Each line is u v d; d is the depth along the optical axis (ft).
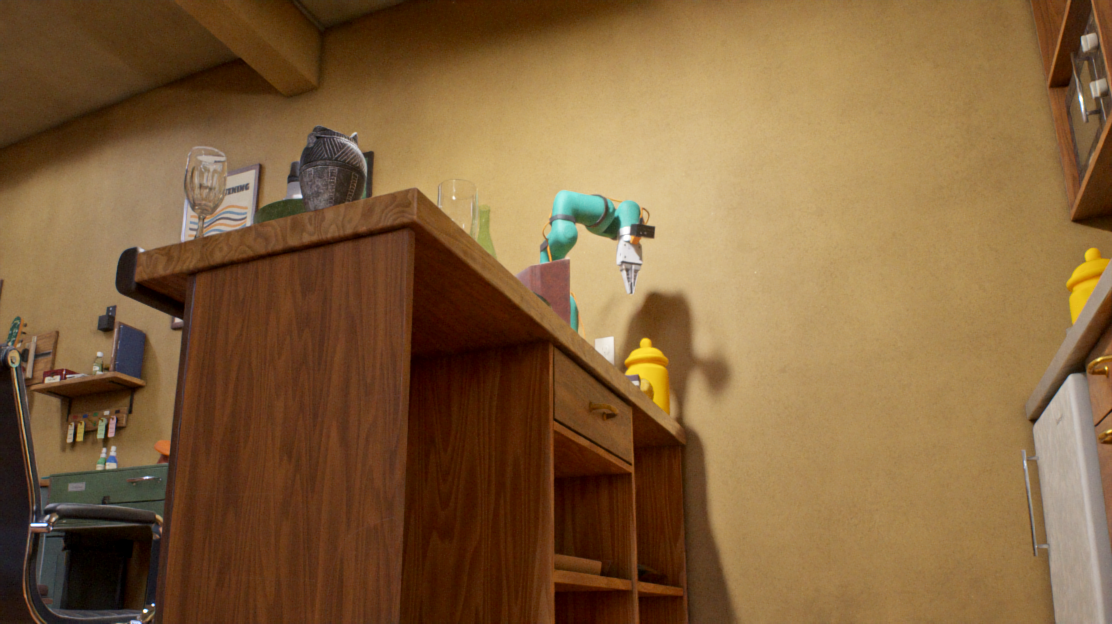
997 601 7.240
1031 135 8.004
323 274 3.921
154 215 12.830
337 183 4.174
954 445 7.674
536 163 10.238
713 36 9.651
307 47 11.865
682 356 8.913
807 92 9.035
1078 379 5.728
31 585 5.864
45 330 13.309
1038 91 8.066
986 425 7.602
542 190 10.113
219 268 4.201
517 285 4.770
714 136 9.356
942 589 7.443
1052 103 7.919
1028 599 7.142
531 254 9.968
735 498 8.354
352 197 4.242
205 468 3.937
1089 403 5.665
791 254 8.696
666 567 8.394
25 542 5.945
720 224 9.086
